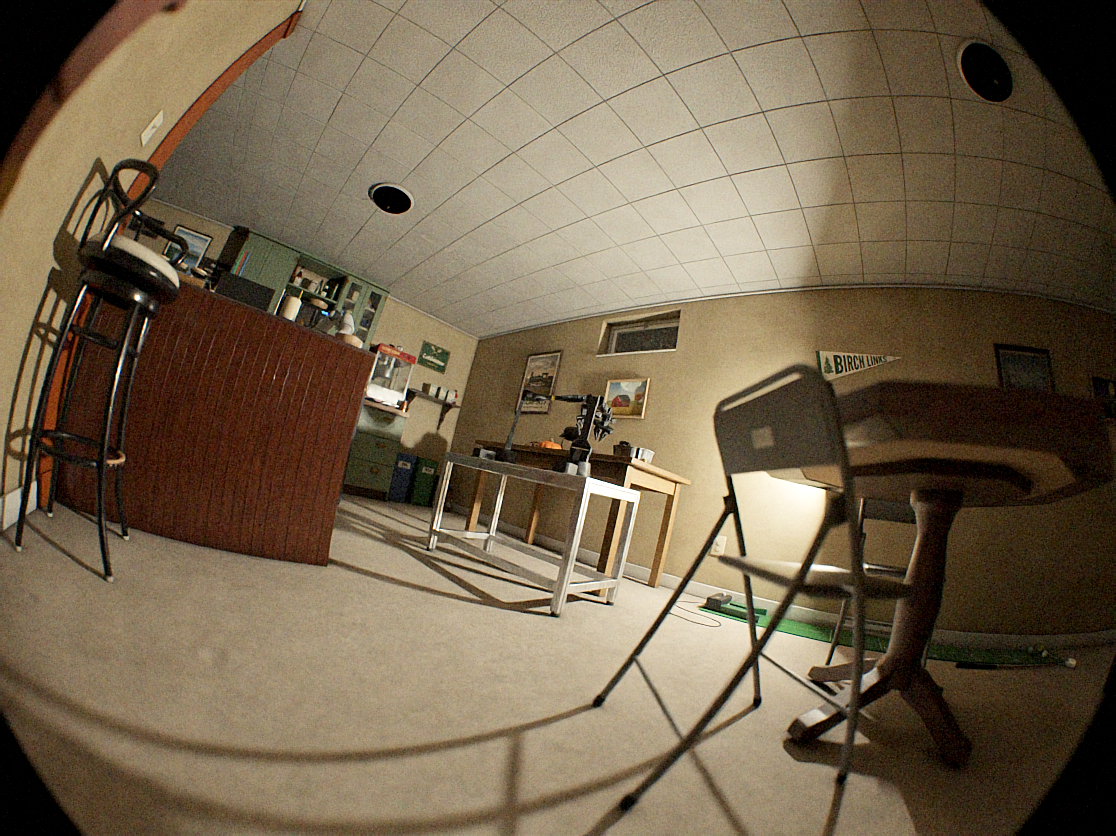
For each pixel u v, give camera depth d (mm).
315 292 3215
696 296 2776
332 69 1066
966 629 980
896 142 809
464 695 717
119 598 402
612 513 1974
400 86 1252
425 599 1282
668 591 2298
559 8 803
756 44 736
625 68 1063
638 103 1243
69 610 233
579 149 1622
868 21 349
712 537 834
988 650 782
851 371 1874
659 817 387
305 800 271
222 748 274
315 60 977
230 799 194
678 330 2868
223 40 383
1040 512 753
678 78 1044
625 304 3218
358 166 1879
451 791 402
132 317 492
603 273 2818
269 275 2723
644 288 2881
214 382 946
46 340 321
